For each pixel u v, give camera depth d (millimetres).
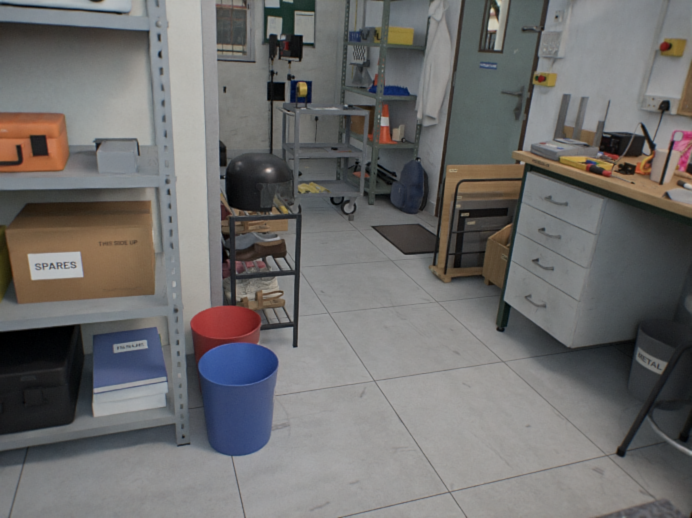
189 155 1881
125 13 1411
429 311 2769
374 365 2268
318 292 2902
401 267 3306
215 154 1905
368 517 1533
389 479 1673
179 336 1612
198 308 2100
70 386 1634
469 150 3848
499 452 1817
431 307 2814
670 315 2281
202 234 1998
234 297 2182
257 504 1553
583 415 2034
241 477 1645
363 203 4607
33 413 1584
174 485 1600
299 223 2158
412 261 3410
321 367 2230
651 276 2156
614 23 2600
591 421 2003
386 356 2340
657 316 2256
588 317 2124
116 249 1551
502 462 1773
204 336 1859
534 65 3144
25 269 1498
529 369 2311
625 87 2565
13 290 1604
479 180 2951
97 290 1578
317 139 6266
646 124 2471
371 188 4527
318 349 2360
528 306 2362
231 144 5969
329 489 1621
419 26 4407
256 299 2456
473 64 3730
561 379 2254
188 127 1847
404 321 2651
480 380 2211
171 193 1454
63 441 1743
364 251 3526
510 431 1922
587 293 2073
